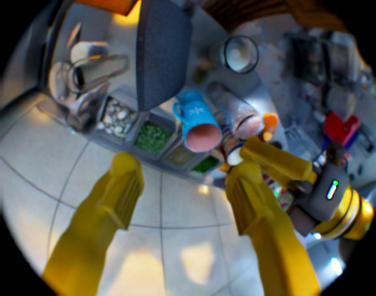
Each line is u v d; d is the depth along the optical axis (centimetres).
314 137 208.1
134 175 5.8
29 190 7.6
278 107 134.8
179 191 44.5
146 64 13.6
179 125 38.1
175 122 37.1
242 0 21.7
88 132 28.3
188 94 31.0
